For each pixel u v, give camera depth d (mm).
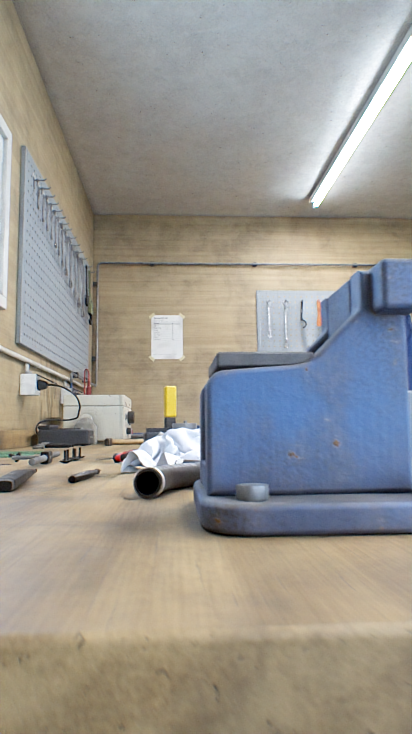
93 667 161
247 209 3712
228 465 338
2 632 164
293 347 3731
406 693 165
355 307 365
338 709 163
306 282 3806
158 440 813
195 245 3790
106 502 452
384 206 3684
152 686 161
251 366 352
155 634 164
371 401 347
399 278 337
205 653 163
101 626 168
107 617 176
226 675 163
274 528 301
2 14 1778
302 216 3845
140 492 474
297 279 3804
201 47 2127
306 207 3688
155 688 161
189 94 2426
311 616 176
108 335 3685
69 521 361
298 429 343
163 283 3747
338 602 189
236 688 162
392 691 165
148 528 333
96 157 2981
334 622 170
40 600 195
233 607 185
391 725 164
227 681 162
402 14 1967
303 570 232
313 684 164
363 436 345
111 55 2168
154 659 162
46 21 1984
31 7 1917
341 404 346
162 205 3631
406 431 347
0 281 1738
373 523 304
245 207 3678
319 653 165
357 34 2065
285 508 303
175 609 184
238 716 161
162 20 1984
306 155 2981
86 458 1134
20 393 1955
